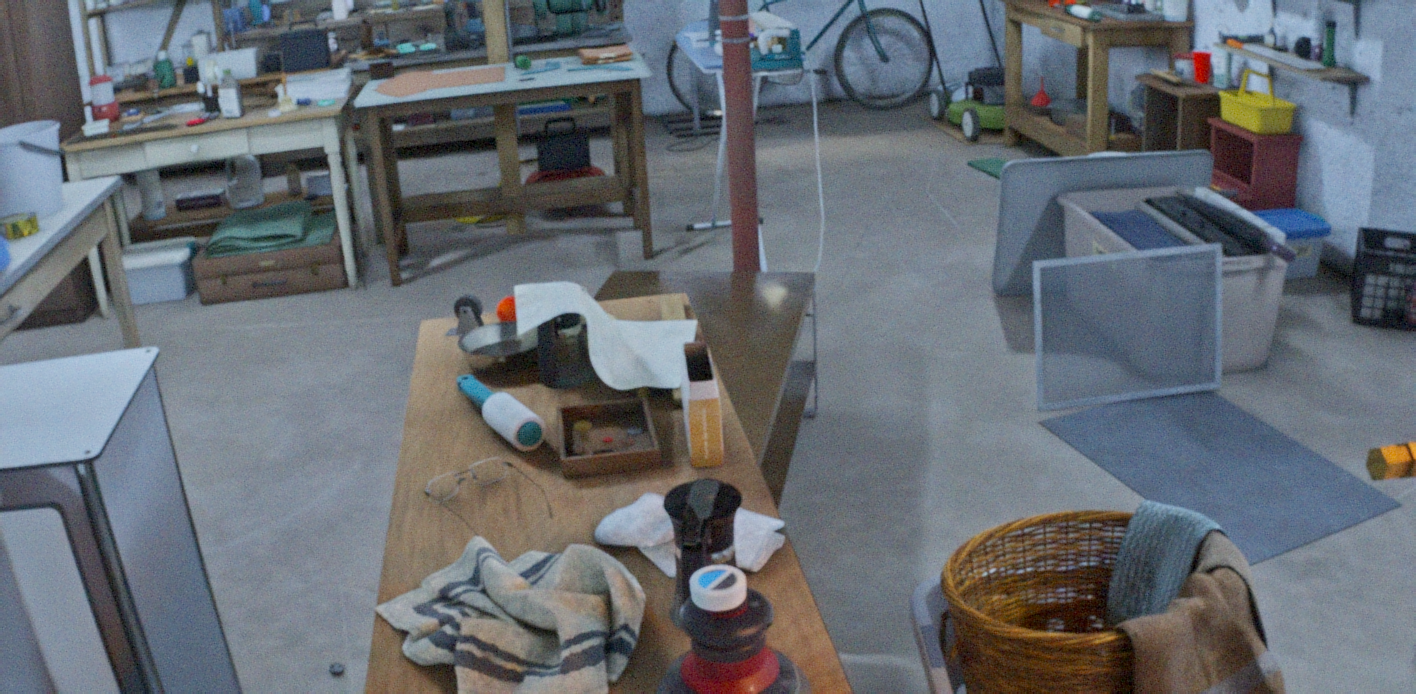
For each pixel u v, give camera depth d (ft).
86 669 5.666
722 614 3.644
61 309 16.024
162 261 16.326
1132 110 19.218
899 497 10.490
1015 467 10.823
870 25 24.367
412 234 18.905
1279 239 11.777
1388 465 2.061
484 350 6.662
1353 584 8.568
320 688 8.399
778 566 4.572
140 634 5.995
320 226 17.044
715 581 3.641
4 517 5.304
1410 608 8.164
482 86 15.746
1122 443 11.001
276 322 15.594
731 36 12.186
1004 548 7.165
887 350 13.492
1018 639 6.107
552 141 18.805
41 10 15.052
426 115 23.746
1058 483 10.491
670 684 3.775
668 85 25.746
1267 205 15.532
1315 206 15.265
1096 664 6.044
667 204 19.492
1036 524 7.172
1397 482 9.886
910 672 8.230
